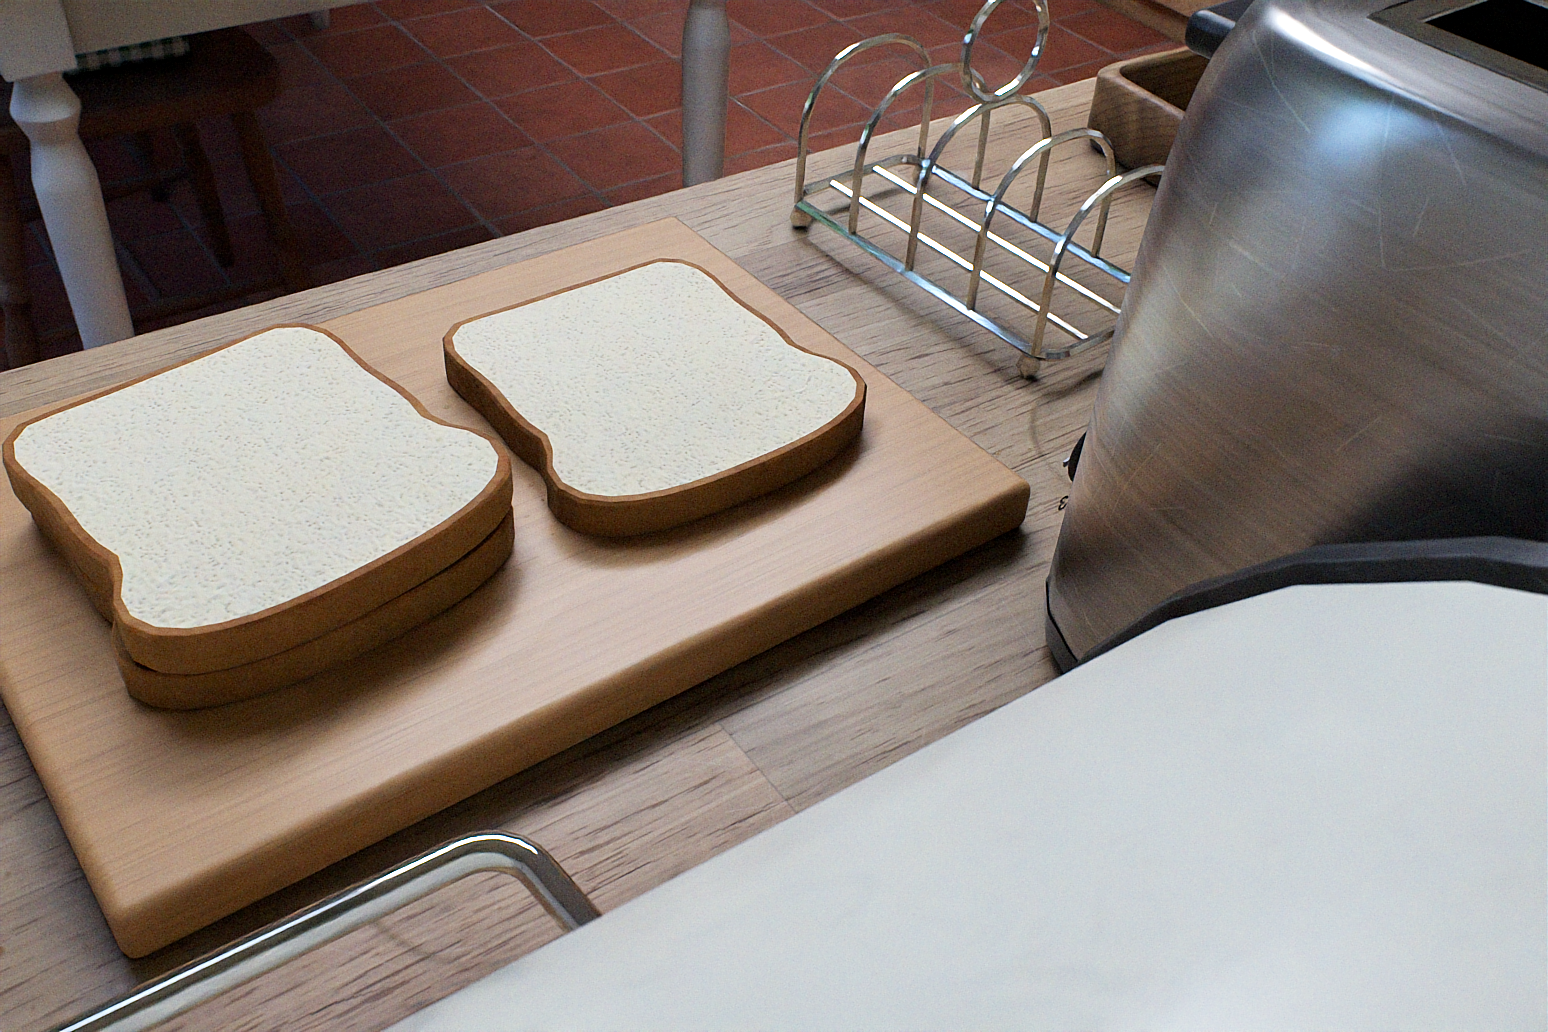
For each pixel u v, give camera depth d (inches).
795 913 7.25
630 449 17.18
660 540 16.76
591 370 18.36
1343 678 8.05
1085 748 8.20
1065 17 127.47
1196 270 12.65
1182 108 27.32
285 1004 12.89
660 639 15.56
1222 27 14.42
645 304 19.59
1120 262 23.58
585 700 14.93
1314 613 9.25
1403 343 11.11
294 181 97.81
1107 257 23.68
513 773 14.84
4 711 15.24
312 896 13.74
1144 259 13.58
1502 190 10.26
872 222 24.14
